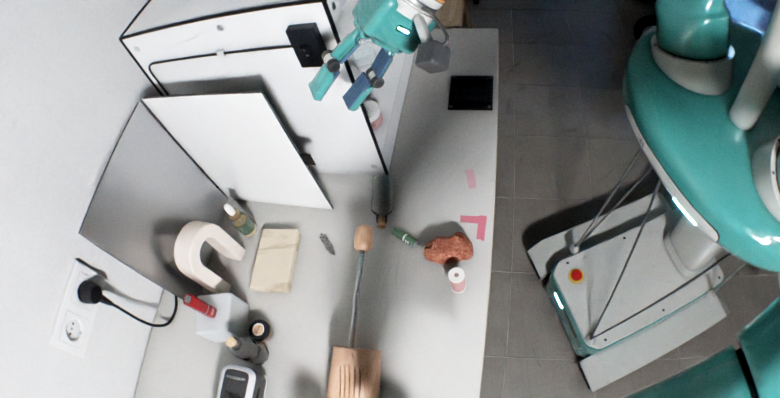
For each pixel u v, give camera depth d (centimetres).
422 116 90.6
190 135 68.7
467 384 62.1
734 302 123.7
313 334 70.4
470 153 83.7
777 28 37.9
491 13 221.7
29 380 45.8
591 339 109.1
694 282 111.4
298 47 56.1
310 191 77.8
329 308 72.3
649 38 66.0
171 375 69.9
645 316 110.1
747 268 128.3
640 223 131.3
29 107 48.2
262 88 67.1
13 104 44.9
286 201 83.6
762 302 120.3
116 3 62.8
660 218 124.1
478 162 82.3
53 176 54.3
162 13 59.9
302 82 64.6
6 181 44.9
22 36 44.1
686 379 19.2
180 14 57.9
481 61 96.3
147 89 74.8
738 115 52.6
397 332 68.3
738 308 122.2
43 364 49.5
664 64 60.4
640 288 114.6
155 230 65.9
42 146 51.7
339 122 72.1
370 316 70.4
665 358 121.1
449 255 70.0
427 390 62.6
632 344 112.6
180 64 64.0
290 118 73.1
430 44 38.3
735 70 59.3
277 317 73.0
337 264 76.4
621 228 131.8
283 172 73.6
